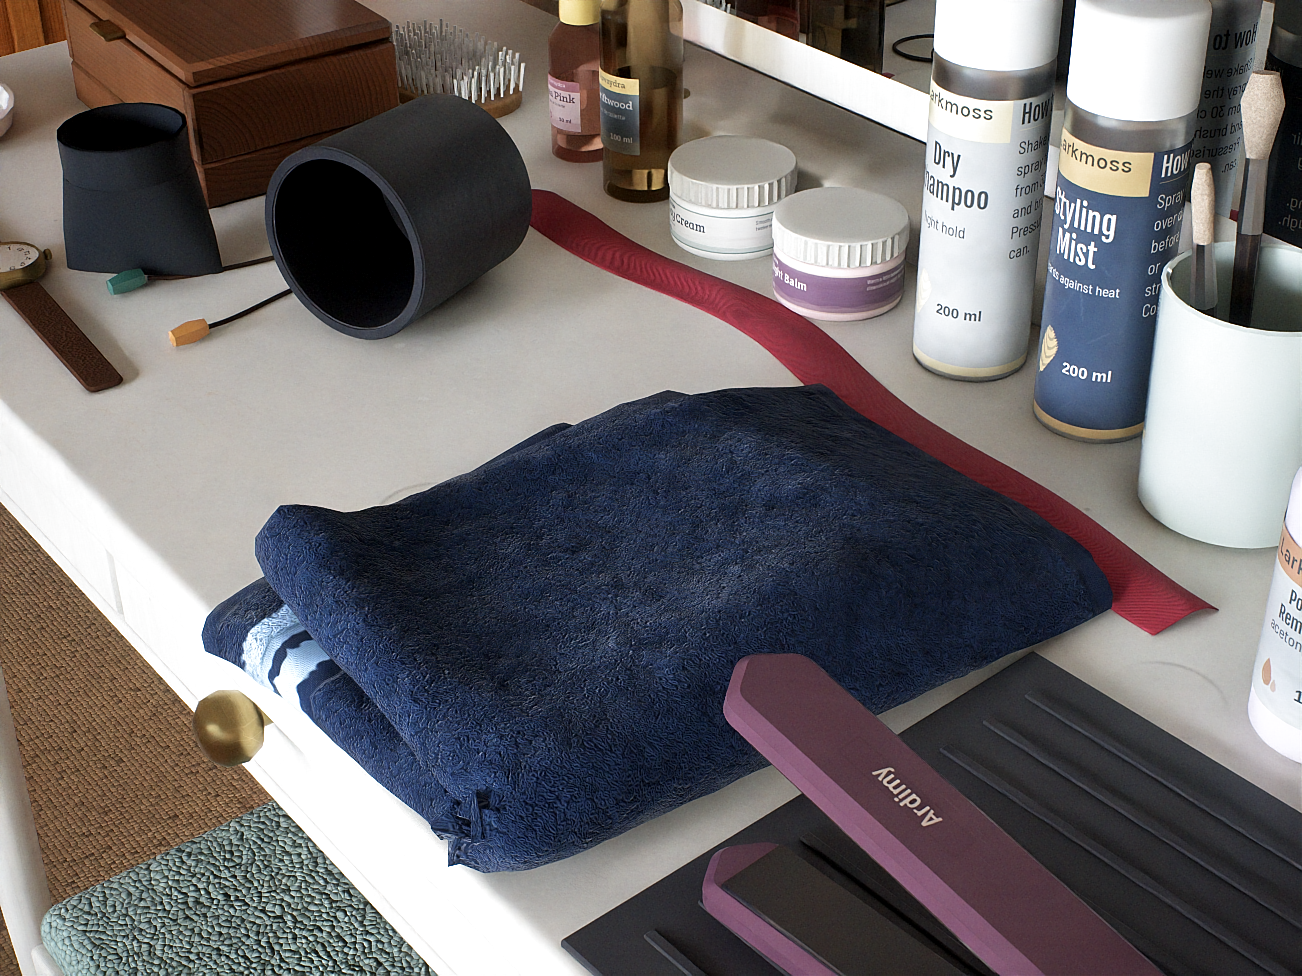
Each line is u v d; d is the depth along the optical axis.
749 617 0.608
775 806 0.592
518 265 0.898
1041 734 0.613
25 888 1.336
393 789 0.586
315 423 0.782
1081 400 0.754
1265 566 0.693
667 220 0.936
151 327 0.852
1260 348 0.652
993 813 0.583
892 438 0.734
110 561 0.868
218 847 1.023
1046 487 0.737
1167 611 0.665
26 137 1.033
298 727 0.639
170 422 0.785
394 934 0.969
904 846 0.470
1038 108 0.743
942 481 0.699
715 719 0.581
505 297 0.871
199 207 0.870
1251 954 0.532
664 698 0.580
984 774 0.596
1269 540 0.696
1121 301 0.727
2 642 1.911
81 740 1.786
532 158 0.999
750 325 0.844
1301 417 0.667
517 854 0.547
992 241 0.768
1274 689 0.599
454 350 0.831
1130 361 0.742
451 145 0.822
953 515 0.669
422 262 0.797
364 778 0.608
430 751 0.571
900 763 0.489
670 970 0.533
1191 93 0.690
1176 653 0.652
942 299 0.789
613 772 0.560
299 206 0.845
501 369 0.817
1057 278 0.739
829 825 0.580
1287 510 0.582
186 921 0.978
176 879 1.003
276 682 0.623
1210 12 0.681
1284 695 0.596
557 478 0.684
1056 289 0.741
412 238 0.794
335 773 0.626
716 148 0.910
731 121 0.981
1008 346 0.798
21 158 1.009
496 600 0.626
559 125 0.986
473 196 0.821
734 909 0.537
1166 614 0.664
